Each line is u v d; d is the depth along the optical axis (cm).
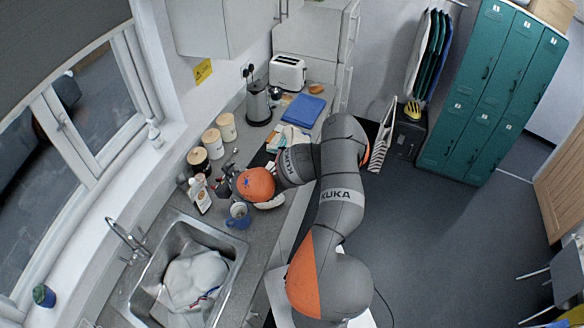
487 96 164.2
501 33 127.5
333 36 154.1
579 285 85.0
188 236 111.7
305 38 162.0
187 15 77.9
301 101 159.4
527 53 125.1
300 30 158.8
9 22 27.6
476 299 158.6
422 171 248.0
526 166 260.6
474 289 164.4
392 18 195.2
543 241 185.9
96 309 68.6
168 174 107.6
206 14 75.7
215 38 82.1
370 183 236.0
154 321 85.4
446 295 163.9
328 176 66.8
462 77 164.7
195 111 118.7
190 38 85.2
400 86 239.4
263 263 93.2
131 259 82.3
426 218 210.9
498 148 189.4
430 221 208.7
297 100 159.6
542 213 206.9
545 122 276.1
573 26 167.4
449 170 231.4
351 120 69.8
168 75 94.0
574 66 197.1
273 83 170.3
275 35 167.5
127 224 86.8
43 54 41.9
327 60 168.9
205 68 116.0
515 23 117.1
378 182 237.0
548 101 253.7
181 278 100.9
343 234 60.4
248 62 156.9
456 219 209.6
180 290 97.3
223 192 95.7
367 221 209.0
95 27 57.9
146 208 95.5
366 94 261.8
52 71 47.0
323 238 58.3
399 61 221.4
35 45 38.2
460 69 161.3
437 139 213.4
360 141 70.4
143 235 87.8
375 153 228.5
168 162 107.3
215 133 122.1
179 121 114.5
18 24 30.5
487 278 169.2
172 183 111.1
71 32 49.4
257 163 126.1
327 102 163.2
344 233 60.6
